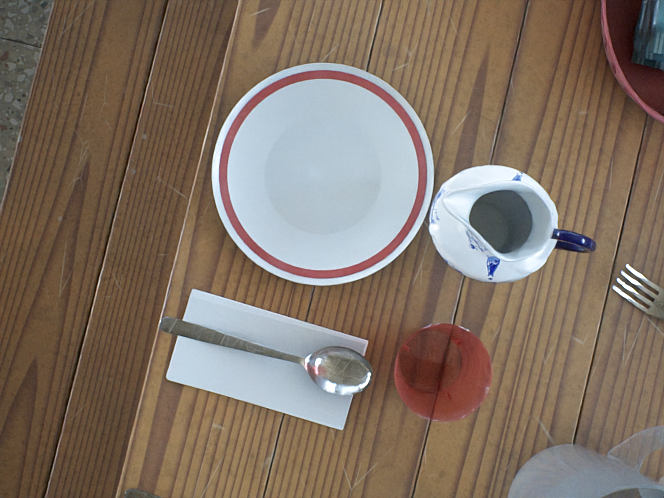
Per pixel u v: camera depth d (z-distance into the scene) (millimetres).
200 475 720
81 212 1022
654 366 721
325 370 716
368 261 710
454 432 719
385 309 725
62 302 1017
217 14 1032
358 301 725
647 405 719
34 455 1009
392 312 725
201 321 723
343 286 726
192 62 1030
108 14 1033
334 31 736
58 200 1023
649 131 730
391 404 721
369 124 724
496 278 645
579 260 725
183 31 1031
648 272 724
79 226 1022
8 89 1486
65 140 1026
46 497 1007
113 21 1033
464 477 718
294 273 709
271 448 720
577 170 729
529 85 733
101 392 1012
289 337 721
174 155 1025
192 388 723
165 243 1020
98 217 1022
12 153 1481
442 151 731
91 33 1032
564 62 733
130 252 1020
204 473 720
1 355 1015
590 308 723
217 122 733
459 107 732
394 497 717
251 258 708
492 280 647
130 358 1014
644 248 725
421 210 711
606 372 721
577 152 730
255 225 716
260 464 720
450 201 605
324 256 715
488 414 720
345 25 736
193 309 723
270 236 717
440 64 734
